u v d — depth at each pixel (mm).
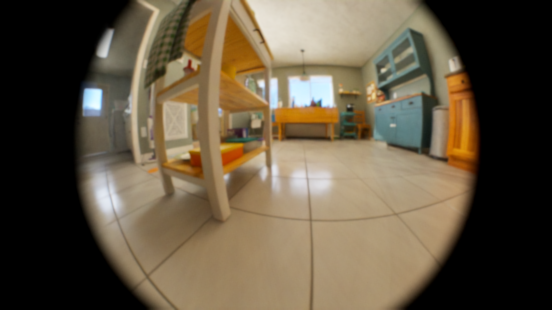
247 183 588
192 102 519
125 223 151
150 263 98
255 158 1117
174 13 151
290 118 2430
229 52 537
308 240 241
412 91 1111
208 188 289
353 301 74
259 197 460
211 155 269
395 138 1382
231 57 593
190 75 256
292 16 1382
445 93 492
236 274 149
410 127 1034
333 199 413
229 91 443
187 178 321
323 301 90
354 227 253
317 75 3209
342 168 756
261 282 137
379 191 401
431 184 298
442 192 206
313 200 424
